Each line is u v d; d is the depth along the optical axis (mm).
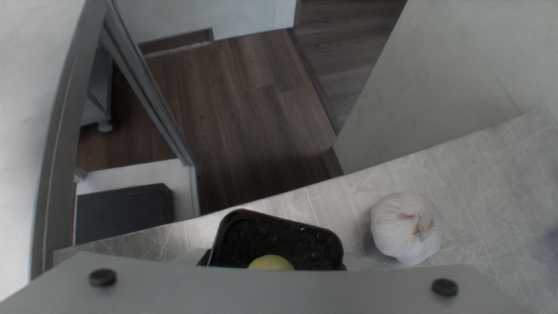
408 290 55
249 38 1455
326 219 196
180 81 1294
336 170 1068
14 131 204
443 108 469
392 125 646
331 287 57
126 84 1268
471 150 231
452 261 185
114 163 1080
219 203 1043
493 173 222
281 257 111
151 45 1301
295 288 56
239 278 59
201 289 53
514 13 289
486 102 374
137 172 920
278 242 114
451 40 408
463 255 187
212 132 1180
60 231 205
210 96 1264
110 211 754
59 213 209
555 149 241
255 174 1107
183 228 185
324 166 1144
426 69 486
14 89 224
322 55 1432
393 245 159
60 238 203
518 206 208
